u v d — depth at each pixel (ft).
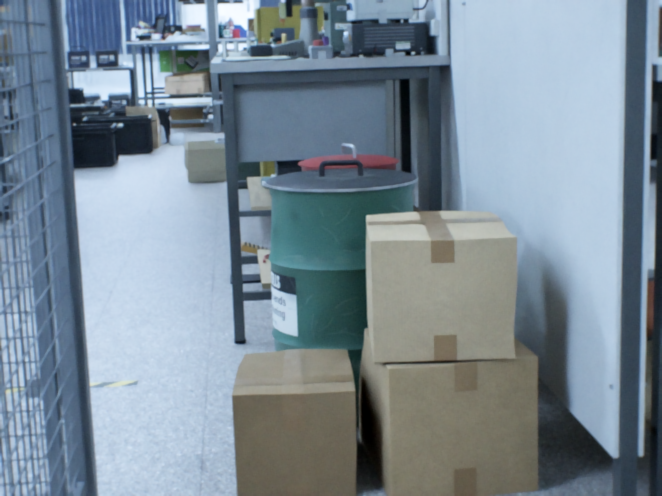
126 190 24.835
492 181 9.964
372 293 7.553
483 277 7.540
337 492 7.873
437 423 7.678
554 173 8.025
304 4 13.091
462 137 11.169
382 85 11.725
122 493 8.080
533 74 8.452
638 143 6.675
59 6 6.837
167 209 21.803
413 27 11.758
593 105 7.090
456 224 8.011
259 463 7.815
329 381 7.941
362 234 8.959
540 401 9.795
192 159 25.564
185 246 17.786
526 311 9.000
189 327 12.724
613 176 6.780
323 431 7.781
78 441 7.193
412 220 8.216
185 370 11.061
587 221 7.325
